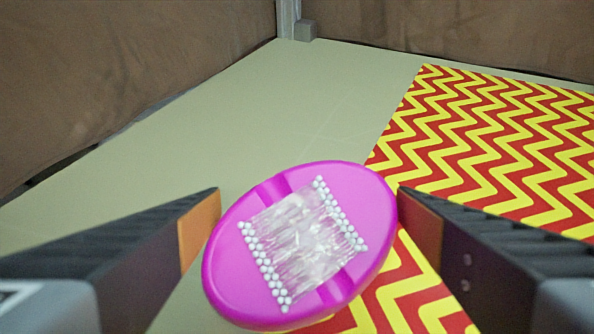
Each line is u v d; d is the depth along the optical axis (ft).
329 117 1.574
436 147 1.385
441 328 0.823
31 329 0.189
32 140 1.228
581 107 1.623
